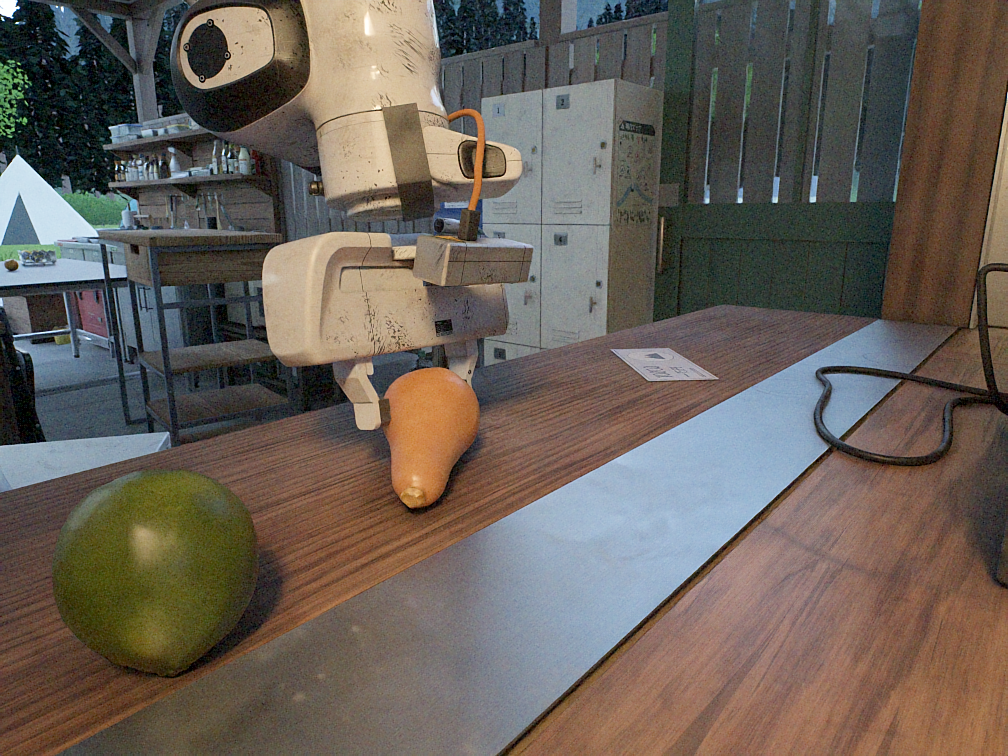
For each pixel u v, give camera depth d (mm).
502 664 257
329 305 375
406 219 456
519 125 2453
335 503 399
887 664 259
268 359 2820
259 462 465
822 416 565
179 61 419
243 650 266
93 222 49039
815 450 485
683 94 2316
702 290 2408
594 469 453
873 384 669
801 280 2167
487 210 2629
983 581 317
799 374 710
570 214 2378
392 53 401
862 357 792
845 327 995
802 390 647
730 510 388
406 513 386
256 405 2864
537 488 420
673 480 432
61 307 5594
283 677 250
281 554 340
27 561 334
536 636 274
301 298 363
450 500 403
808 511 391
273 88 407
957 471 451
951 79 955
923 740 222
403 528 367
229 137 441
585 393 638
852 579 319
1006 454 482
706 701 240
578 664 257
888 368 736
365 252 392
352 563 331
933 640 274
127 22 5360
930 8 956
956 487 425
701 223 2355
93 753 215
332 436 518
